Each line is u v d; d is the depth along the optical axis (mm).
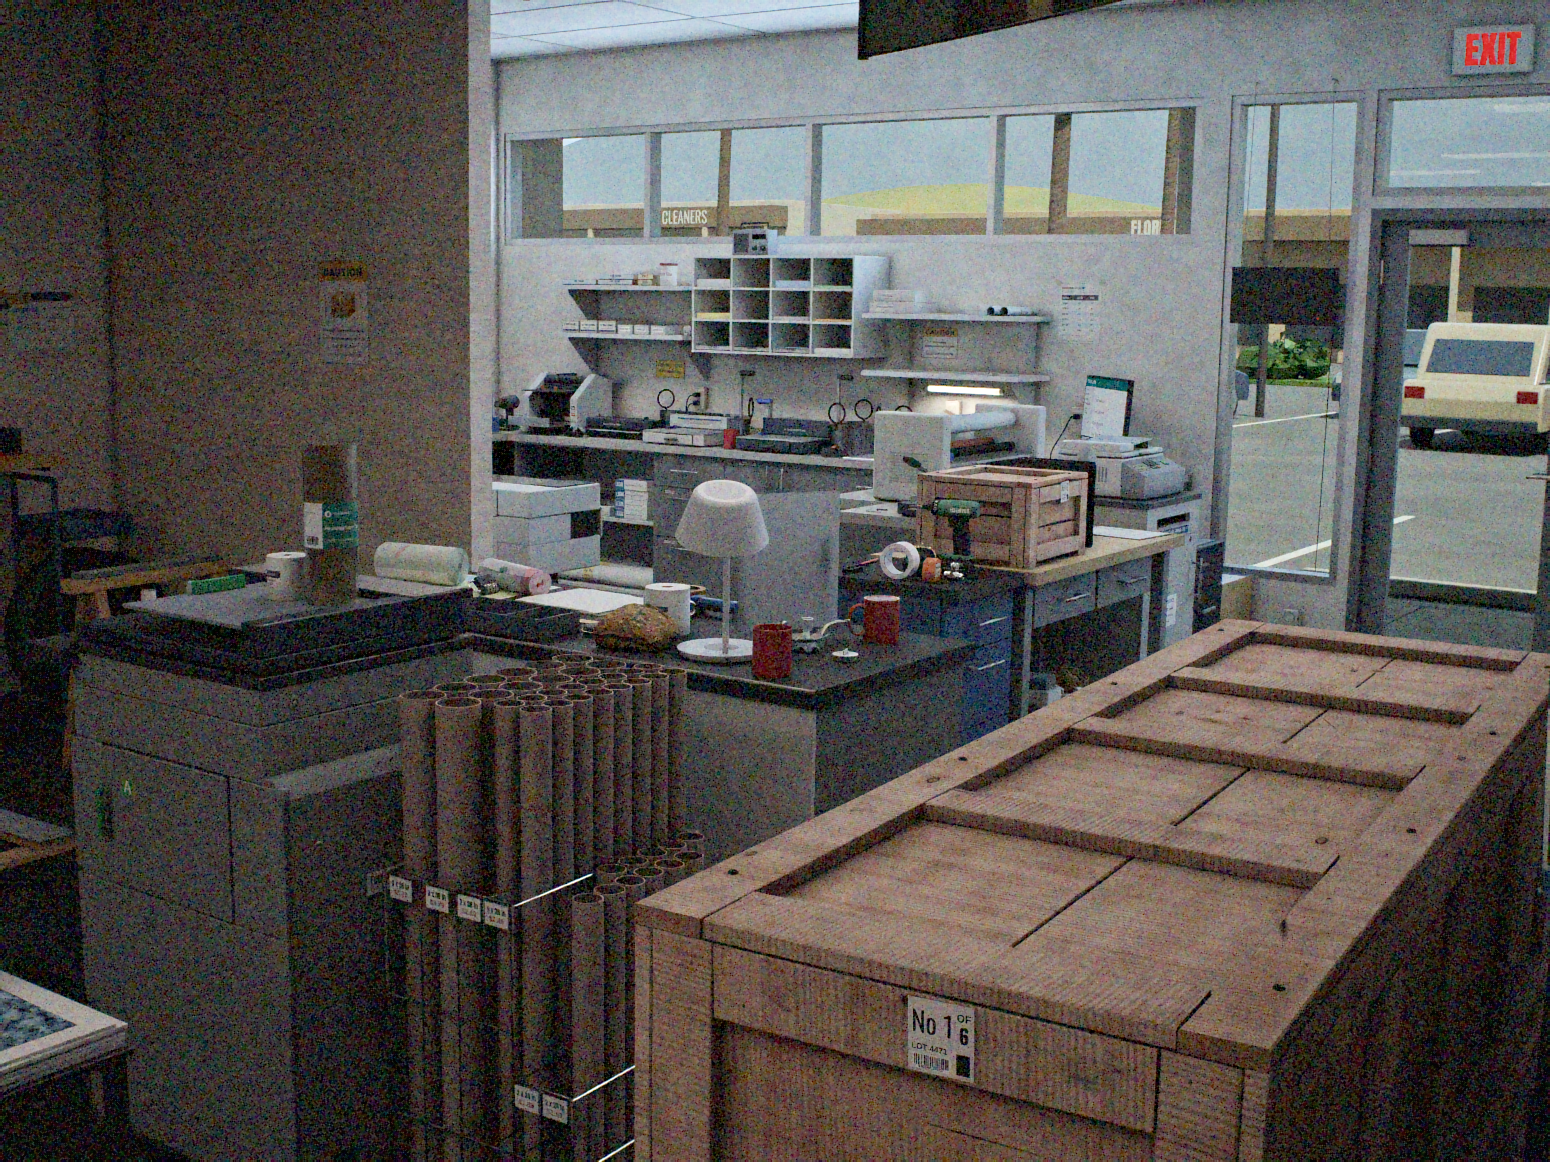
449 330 5736
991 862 1778
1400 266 7474
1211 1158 1325
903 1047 1457
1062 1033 1378
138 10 6473
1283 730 2347
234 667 2991
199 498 6596
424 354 5815
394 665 3204
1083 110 8193
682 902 1590
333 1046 3107
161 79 6440
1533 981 2727
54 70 6473
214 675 3014
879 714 3683
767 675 3563
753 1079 1566
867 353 8805
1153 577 6374
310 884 3025
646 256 9772
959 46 8510
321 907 3051
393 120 5770
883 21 3155
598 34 9148
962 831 1881
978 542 5554
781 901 1597
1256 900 1673
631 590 9398
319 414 6149
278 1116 3071
